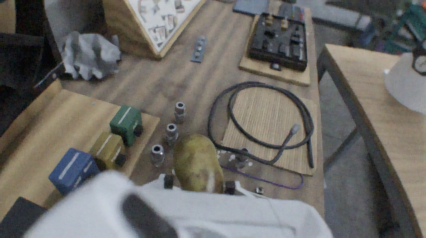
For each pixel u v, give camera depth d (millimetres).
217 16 825
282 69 631
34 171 371
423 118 534
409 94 541
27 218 244
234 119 494
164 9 655
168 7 674
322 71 755
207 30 751
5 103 301
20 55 307
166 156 433
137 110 411
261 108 535
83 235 77
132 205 87
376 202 1363
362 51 715
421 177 414
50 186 359
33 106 433
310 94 593
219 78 598
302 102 551
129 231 78
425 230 342
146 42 589
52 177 270
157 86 554
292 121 518
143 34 574
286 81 616
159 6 636
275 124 507
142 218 87
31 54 310
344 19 2940
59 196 350
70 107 470
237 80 600
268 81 610
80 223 78
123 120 393
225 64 640
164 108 511
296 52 634
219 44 703
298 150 467
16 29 307
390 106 547
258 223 170
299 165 444
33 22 299
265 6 927
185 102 529
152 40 598
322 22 2979
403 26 2133
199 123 493
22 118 413
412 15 1465
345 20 2943
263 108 535
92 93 518
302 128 507
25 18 300
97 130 440
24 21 302
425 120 530
